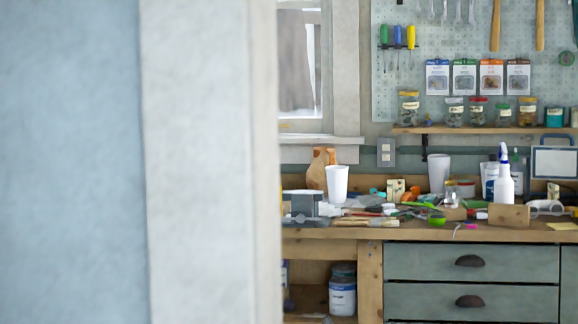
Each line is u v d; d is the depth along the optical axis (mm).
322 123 5029
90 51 1209
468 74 4816
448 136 4925
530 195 4813
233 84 1173
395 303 4455
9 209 1250
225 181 1191
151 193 1204
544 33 4778
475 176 4915
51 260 1253
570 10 4749
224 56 1170
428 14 4808
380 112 4926
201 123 1184
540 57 4796
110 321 1255
